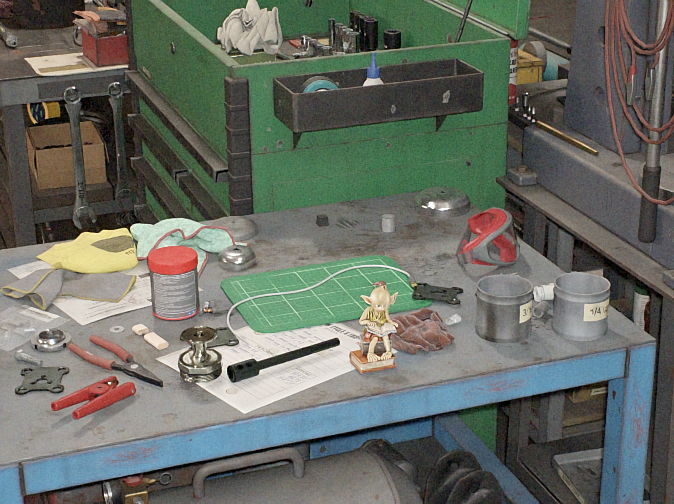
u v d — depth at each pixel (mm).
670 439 2209
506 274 2264
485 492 2416
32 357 1979
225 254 2298
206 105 2669
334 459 2176
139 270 2295
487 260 2245
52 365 1977
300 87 2516
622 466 2098
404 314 2124
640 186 2295
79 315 2131
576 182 2472
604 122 2496
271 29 2589
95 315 2128
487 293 2010
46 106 4124
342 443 2732
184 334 1916
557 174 2535
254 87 2490
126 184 3569
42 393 1898
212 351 1949
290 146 2556
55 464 1755
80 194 3535
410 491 2153
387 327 1938
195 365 1911
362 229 2458
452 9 2876
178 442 1807
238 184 2535
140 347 2028
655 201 2115
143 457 1797
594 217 2430
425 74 2596
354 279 2240
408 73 2583
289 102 2416
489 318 2021
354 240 2410
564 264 2823
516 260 2288
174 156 2982
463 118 2665
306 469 2145
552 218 2472
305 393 1890
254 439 1847
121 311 2139
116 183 3696
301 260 2329
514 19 2677
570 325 2028
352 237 2423
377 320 1938
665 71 2132
